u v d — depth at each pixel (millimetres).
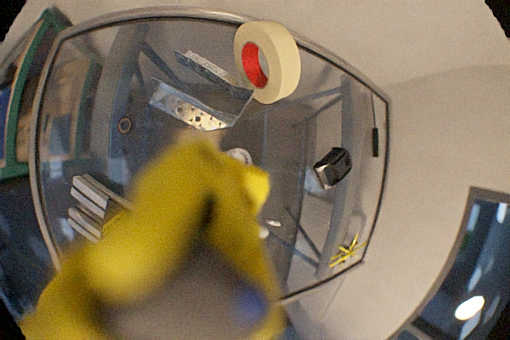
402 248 419
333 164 307
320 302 747
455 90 178
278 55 135
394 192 514
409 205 430
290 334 1496
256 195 95
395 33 210
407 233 414
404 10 114
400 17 145
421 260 310
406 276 351
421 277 279
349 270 473
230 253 52
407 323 230
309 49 285
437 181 310
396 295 356
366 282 551
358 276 616
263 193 96
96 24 100
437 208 298
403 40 216
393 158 526
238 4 259
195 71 214
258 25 122
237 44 180
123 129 188
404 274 365
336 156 303
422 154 379
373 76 488
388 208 536
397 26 181
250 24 129
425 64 245
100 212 157
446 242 224
